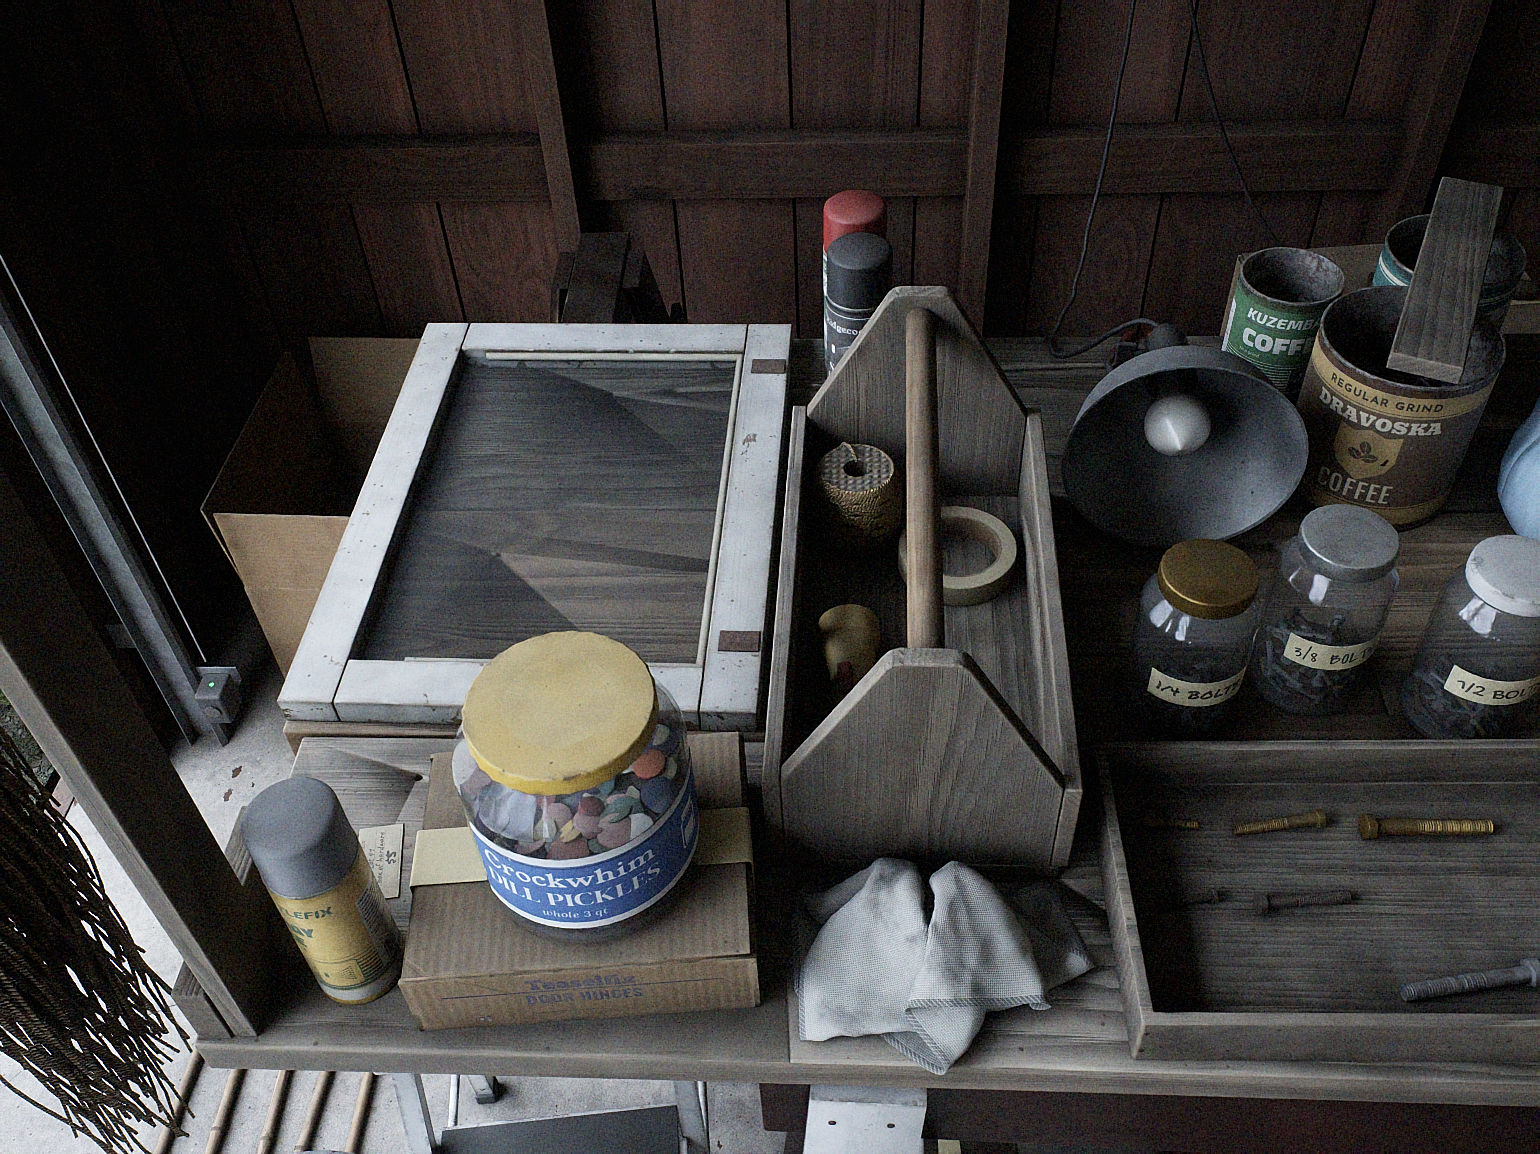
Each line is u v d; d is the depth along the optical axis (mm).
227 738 2142
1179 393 1290
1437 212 1392
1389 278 1387
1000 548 1296
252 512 2065
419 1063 1029
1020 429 1317
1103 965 1039
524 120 2070
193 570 2250
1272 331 1406
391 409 2277
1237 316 1434
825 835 1073
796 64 1989
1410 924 1042
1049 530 1200
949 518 1329
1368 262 1901
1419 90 1927
